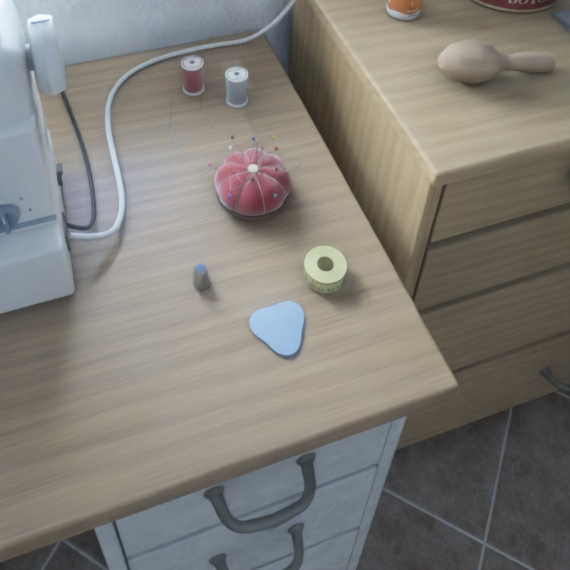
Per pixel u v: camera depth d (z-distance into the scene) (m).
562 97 0.776
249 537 0.779
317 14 0.927
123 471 0.569
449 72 0.771
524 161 0.721
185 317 0.678
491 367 1.094
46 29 0.588
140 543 0.685
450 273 0.858
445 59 0.768
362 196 0.922
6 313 0.679
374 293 0.701
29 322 0.672
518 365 1.127
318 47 0.982
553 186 0.809
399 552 1.139
